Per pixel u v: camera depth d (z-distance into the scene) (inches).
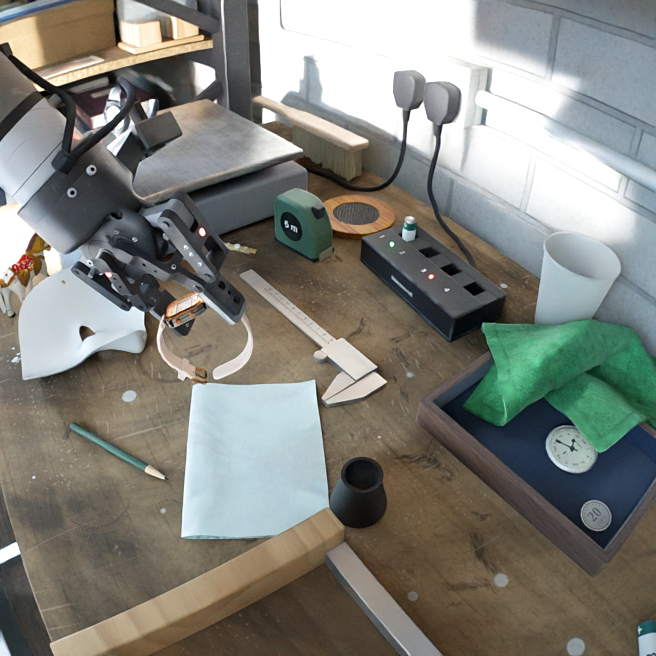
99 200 11.85
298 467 15.57
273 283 22.48
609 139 18.09
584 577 12.34
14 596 41.83
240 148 25.12
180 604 10.41
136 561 13.03
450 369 18.70
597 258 19.00
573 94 18.61
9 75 10.14
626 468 14.79
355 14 27.51
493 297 19.62
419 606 12.19
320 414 17.21
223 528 13.84
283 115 32.26
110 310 20.78
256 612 11.69
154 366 18.77
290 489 14.99
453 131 25.49
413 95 23.75
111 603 11.98
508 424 16.46
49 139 10.99
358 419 17.05
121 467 15.42
